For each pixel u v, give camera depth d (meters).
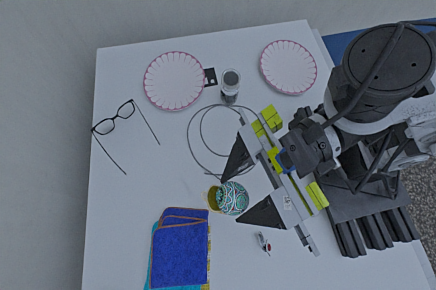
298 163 0.159
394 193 0.430
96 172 0.509
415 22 0.265
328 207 0.457
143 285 0.425
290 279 0.440
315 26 0.983
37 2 0.553
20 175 0.422
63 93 0.601
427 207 1.370
